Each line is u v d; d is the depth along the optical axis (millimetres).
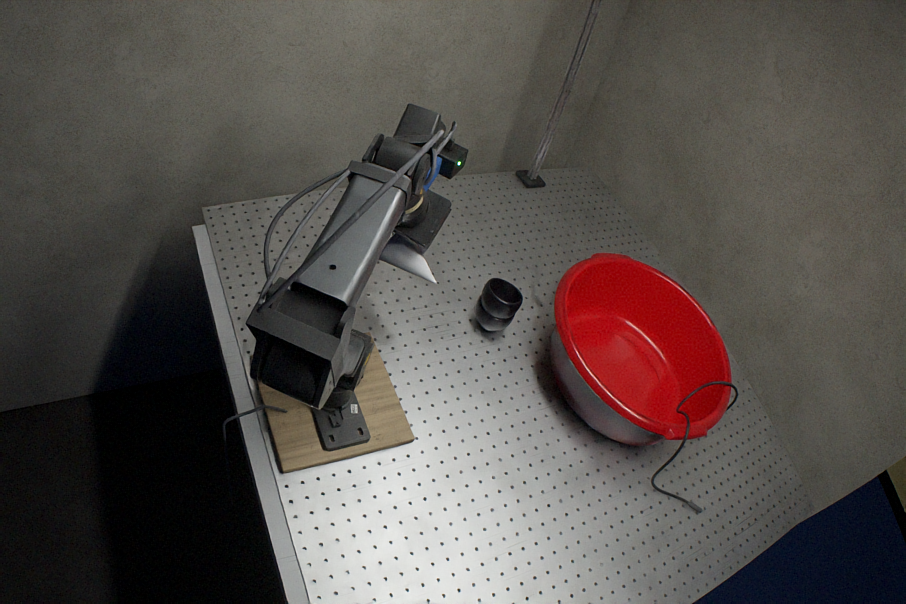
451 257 1116
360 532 790
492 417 901
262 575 1599
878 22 452
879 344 639
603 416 824
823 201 725
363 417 875
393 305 1038
